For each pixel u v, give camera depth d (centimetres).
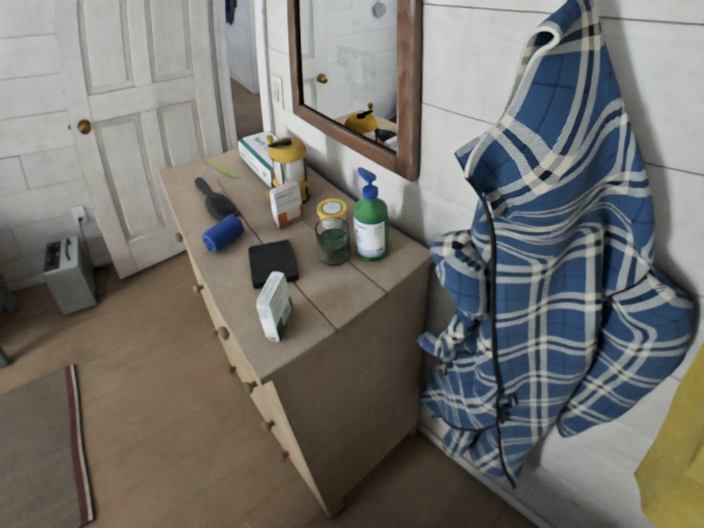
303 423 37.5
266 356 35.3
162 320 103.6
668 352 25.7
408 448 64.1
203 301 120.5
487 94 54.4
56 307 89.4
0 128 96.9
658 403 28.2
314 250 60.9
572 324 32.2
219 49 179.9
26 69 108.1
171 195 72.8
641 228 29.8
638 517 23.3
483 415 38.9
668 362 25.6
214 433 61.5
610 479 29.5
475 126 56.2
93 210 126.1
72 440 43.2
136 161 136.1
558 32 30.9
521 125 34.4
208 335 102.3
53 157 114.6
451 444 44.0
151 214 138.9
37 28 112.4
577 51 34.5
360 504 46.0
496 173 35.5
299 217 70.5
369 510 44.4
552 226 31.3
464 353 49.0
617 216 34.7
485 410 38.6
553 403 33.1
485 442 40.6
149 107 143.7
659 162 35.1
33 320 78.2
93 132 119.7
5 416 39.8
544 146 33.6
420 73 64.8
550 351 33.4
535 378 33.8
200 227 63.1
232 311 42.7
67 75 111.8
